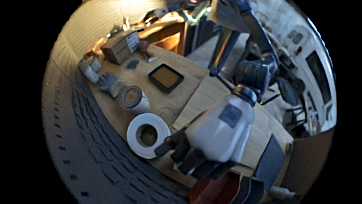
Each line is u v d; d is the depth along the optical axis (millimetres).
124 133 307
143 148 253
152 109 361
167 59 478
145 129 327
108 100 349
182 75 414
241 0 218
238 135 132
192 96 385
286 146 337
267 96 1711
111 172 99
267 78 146
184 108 361
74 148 50
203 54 1934
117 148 200
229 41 725
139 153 244
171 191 174
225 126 139
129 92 280
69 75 129
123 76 410
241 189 178
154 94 387
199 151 125
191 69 462
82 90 224
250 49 890
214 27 1879
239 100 163
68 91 102
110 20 428
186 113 354
